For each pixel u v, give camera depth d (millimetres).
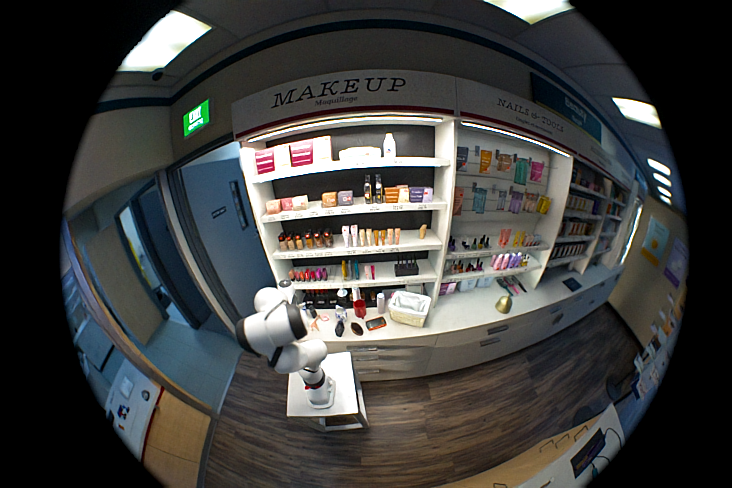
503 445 698
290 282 832
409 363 1243
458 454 763
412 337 1009
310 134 835
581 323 1447
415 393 1343
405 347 1109
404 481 629
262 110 532
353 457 839
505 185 980
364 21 480
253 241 2198
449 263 1232
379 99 557
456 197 926
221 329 1912
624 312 970
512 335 1206
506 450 643
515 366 1348
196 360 1382
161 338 1444
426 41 563
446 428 1000
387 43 582
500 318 1022
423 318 989
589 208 859
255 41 457
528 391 1056
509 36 408
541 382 1074
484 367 1446
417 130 849
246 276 1972
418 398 1295
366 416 1177
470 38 502
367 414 1194
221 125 729
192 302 1788
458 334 1079
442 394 1294
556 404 784
